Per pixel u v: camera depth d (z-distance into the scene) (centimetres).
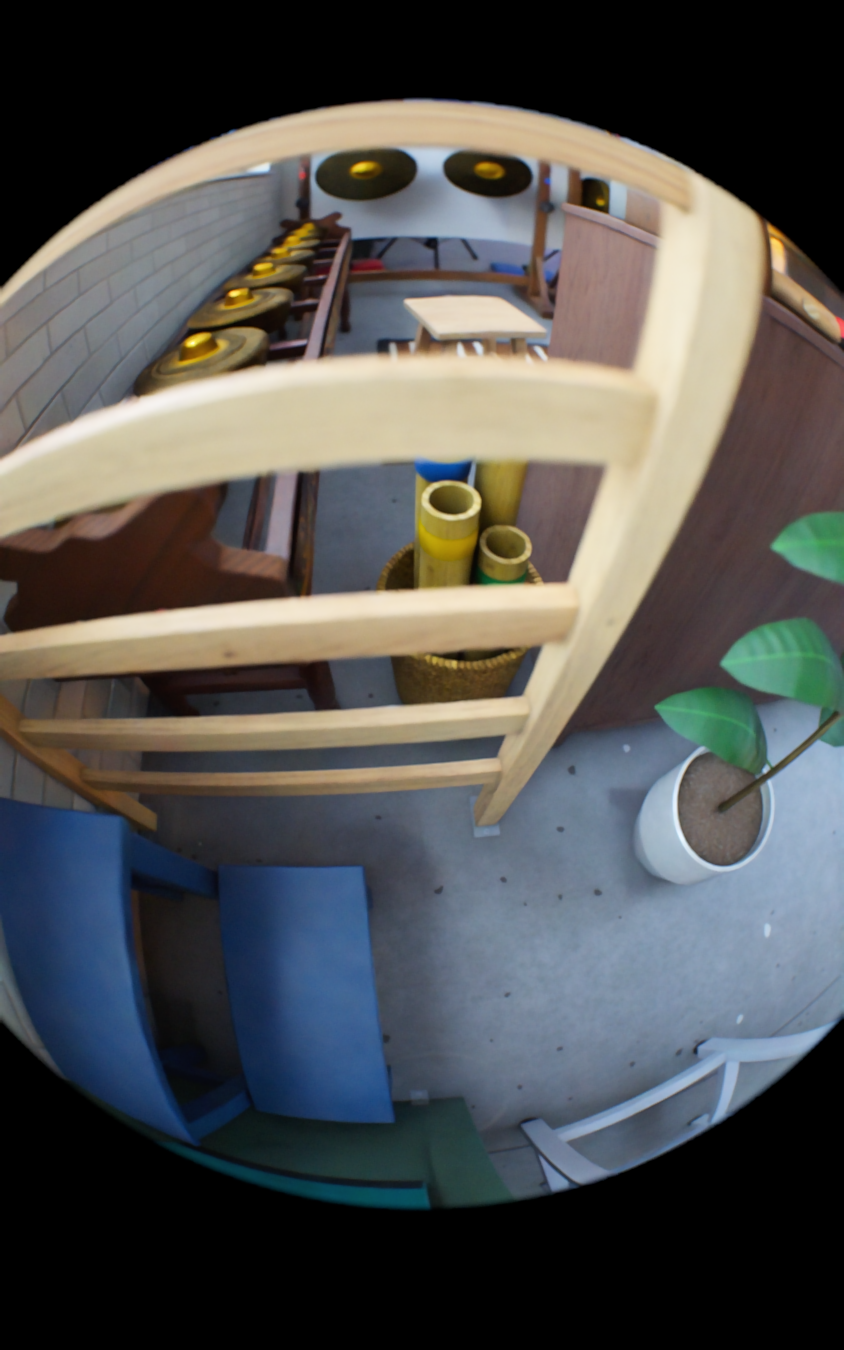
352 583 103.8
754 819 60.9
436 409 18.4
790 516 39.6
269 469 20.1
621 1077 52.3
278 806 80.4
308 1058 41.0
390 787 58.9
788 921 64.9
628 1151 34.4
